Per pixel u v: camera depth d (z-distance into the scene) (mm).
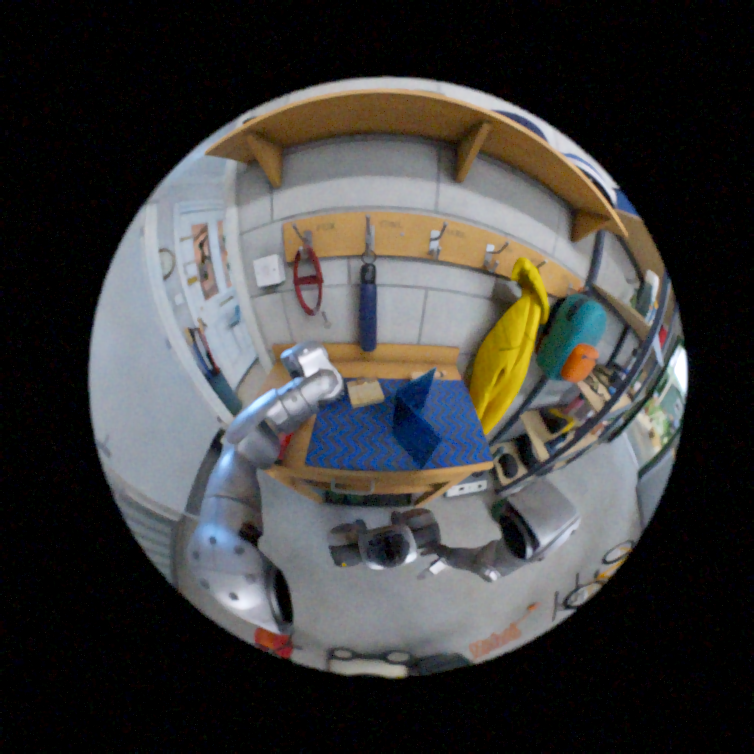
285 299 471
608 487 611
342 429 423
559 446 665
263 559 62
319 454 368
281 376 554
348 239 358
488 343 515
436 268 428
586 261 292
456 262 398
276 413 196
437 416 465
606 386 450
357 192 280
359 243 367
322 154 180
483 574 131
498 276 425
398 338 586
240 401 1426
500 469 1019
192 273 712
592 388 458
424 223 330
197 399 777
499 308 499
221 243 1192
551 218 242
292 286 445
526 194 217
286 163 175
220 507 77
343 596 459
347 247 373
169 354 513
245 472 130
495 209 284
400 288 471
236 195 194
